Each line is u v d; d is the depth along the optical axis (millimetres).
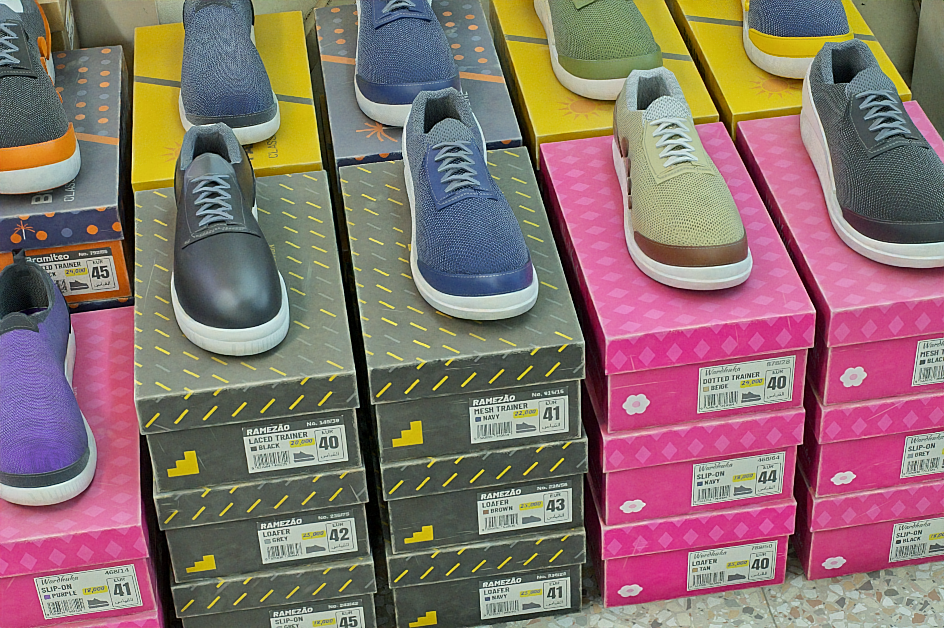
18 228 1846
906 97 1950
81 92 2021
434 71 1891
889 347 1705
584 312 1743
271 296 1632
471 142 1717
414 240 1724
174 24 2133
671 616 1857
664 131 1717
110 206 1845
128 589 1707
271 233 1794
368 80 1925
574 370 1661
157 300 1717
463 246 1641
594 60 1924
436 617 1840
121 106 2006
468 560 1790
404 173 1829
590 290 1701
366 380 1798
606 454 1729
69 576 1685
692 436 1732
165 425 1631
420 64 1890
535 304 1688
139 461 1720
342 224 2008
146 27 2131
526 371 1653
